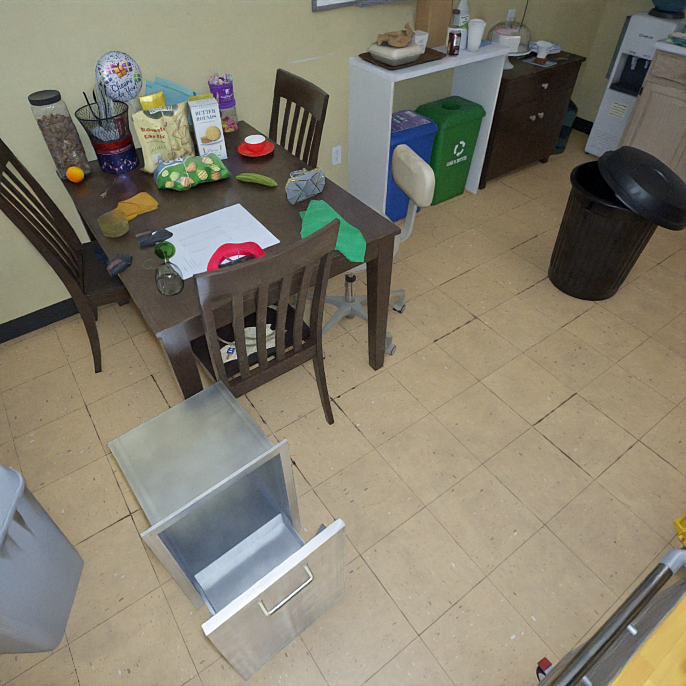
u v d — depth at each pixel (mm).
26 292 2330
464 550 1670
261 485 1758
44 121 1858
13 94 1846
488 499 1801
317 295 1576
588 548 1668
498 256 2868
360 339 2393
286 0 2233
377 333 2061
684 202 2128
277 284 1522
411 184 1958
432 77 3016
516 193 3389
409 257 2866
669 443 1959
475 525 1732
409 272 2765
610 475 1863
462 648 1462
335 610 1541
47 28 1788
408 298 2607
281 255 1226
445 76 3073
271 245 1652
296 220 1761
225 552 1642
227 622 1029
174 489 1239
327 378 2219
